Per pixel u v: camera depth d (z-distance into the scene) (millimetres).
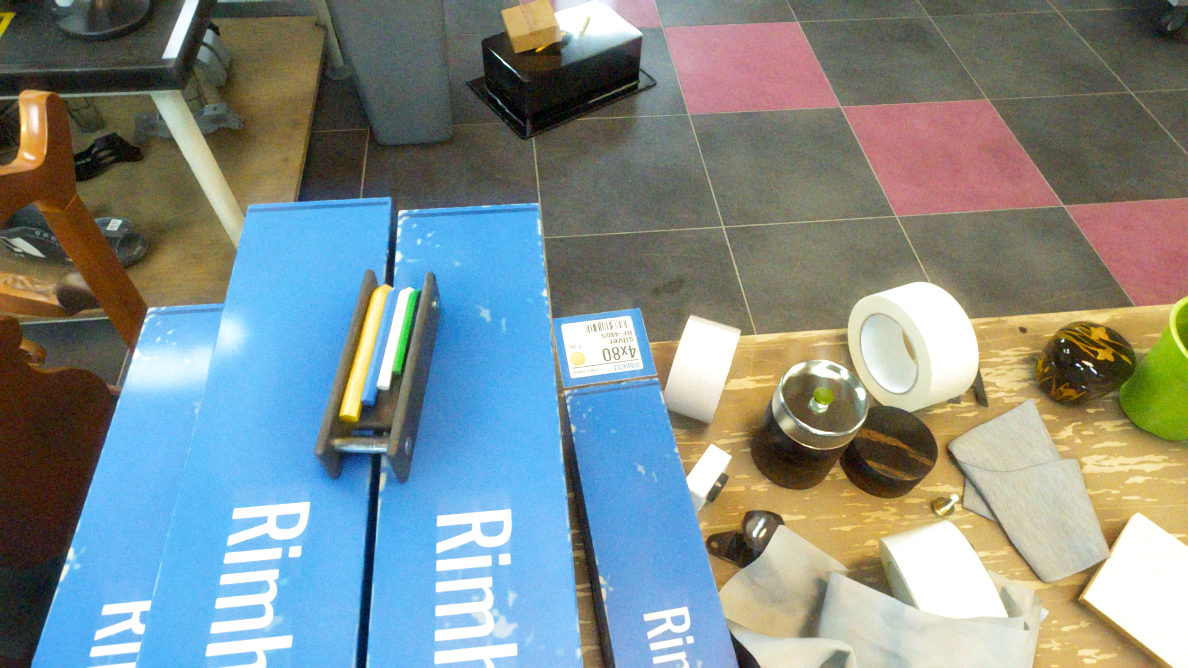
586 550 595
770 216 1977
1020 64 2440
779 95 2305
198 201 1702
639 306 1777
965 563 483
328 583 294
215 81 1951
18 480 726
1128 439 686
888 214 1993
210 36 1971
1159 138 2219
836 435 562
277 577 295
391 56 1862
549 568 300
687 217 1967
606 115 2223
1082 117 2274
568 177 2051
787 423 579
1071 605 592
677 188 2035
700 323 642
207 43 1949
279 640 281
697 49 2448
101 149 1701
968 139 2196
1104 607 573
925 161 2130
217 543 303
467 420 340
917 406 644
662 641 496
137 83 1032
